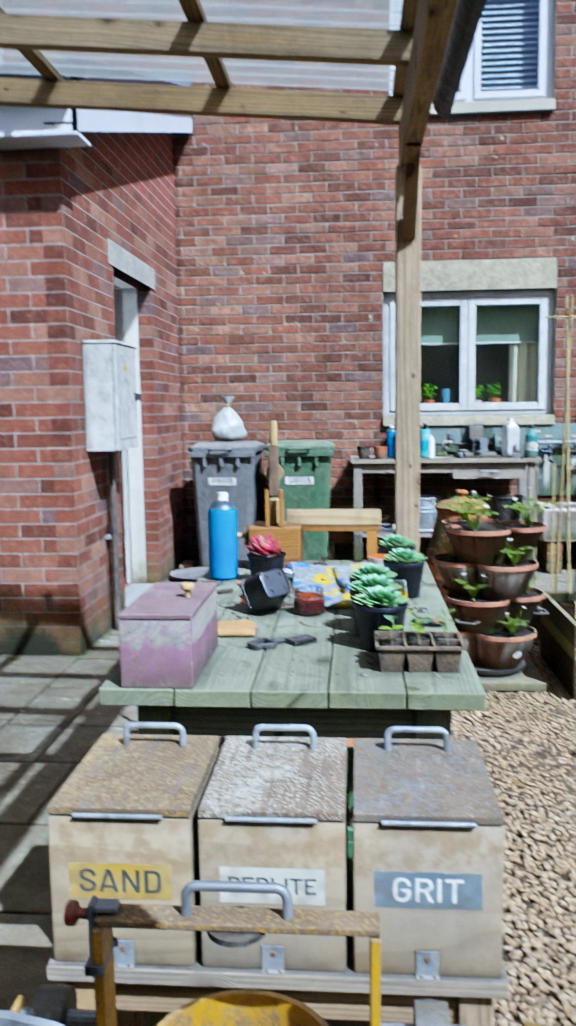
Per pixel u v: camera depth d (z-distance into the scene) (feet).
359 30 7.157
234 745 4.436
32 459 13.927
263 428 22.278
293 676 4.969
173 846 3.759
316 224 21.560
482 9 6.383
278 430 22.267
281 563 7.621
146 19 7.281
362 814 3.675
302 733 4.984
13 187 13.428
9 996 5.978
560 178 20.979
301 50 7.212
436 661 5.021
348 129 21.240
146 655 4.768
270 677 4.956
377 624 5.372
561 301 21.317
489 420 21.677
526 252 21.250
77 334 14.126
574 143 20.857
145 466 19.703
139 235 18.207
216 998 3.116
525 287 21.340
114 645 14.857
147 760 4.261
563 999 5.884
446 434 21.867
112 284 16.171
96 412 14.501
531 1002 5.861
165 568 20.559
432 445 20.456
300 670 5.081
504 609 12.203
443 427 21.852
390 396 22.082
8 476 13.992
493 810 3.686
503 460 20.100
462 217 21.270
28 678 13.096
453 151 21.095
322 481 20.055
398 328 8.691
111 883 3.801
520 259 21.269
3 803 8.922
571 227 21.097
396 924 3.721
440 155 21.130
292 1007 3.078
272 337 21.979
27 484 13.984
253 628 5.892
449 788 3.904
